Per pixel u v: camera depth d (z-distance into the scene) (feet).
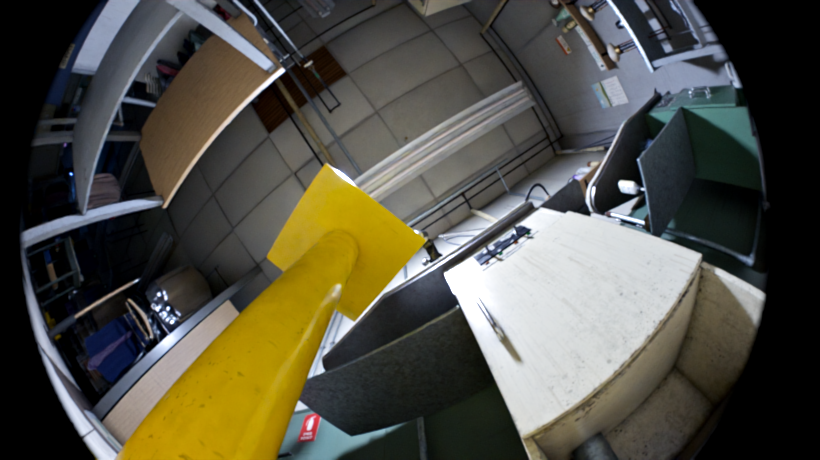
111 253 9.350
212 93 2.080
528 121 7.964
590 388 0.591
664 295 0.575
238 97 2.124
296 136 8.047
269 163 8.307
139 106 7.040
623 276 0.886
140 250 9.192
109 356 2.303
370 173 7.135
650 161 1.437
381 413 2.071
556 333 0.975
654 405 0.593
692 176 1.424
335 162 8.056
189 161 2.278
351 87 7.701
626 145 2.234
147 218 8.668
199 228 8.849
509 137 8.155
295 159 8.311
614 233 1.173
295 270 1.417
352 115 7.940
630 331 0.632
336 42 7.245
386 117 7.976
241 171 8.333
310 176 8.564
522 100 6.419
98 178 3.814
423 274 2.654
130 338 3.444
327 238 2.218
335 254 1.896
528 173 8.474
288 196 8.618
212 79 2.028
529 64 6.579
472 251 2.573
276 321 0.898
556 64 5.369
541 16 4.238
